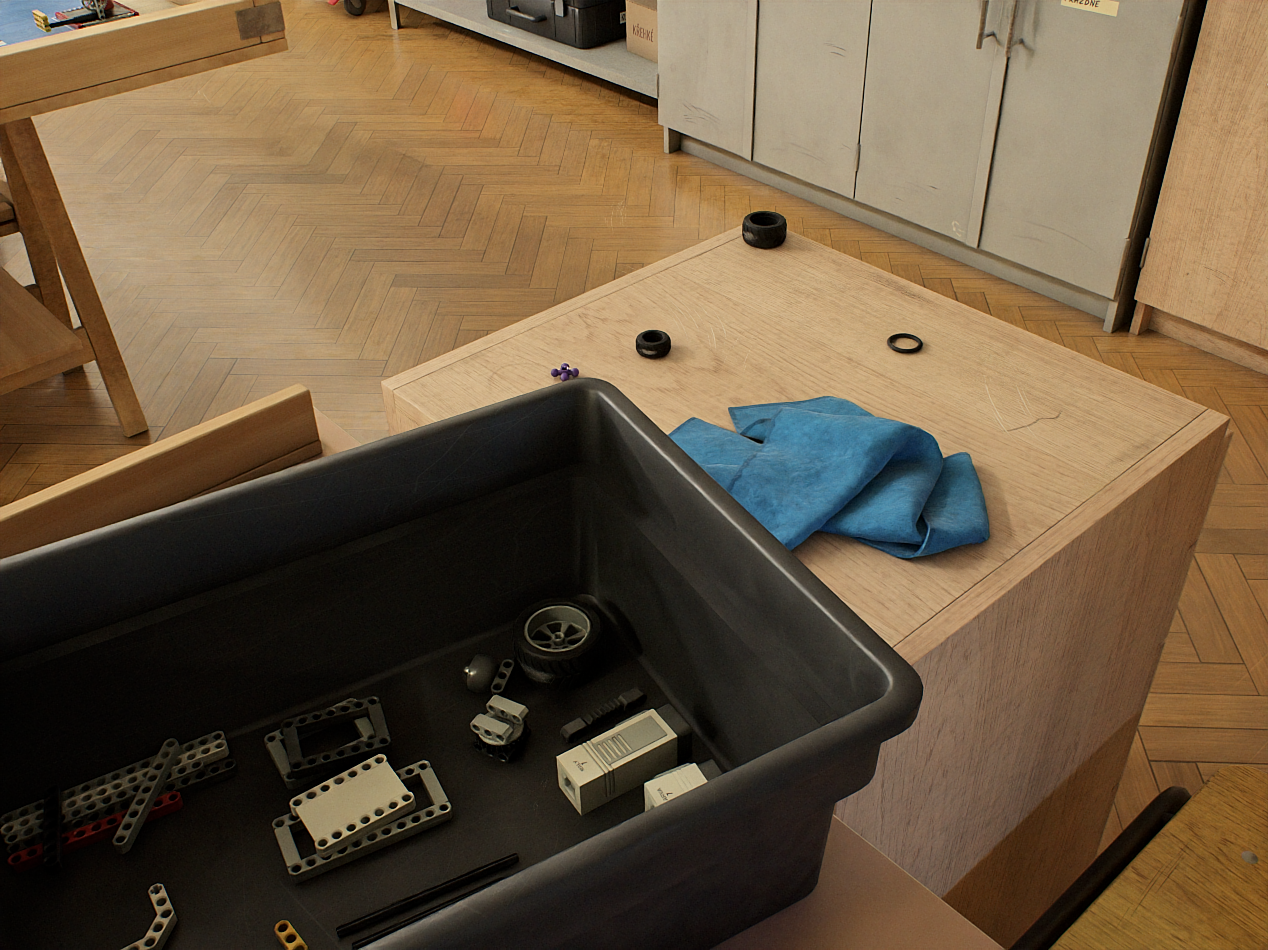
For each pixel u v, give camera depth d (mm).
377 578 716
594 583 793
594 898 499
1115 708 1101
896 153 2656
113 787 680
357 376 2396
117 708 670
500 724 687
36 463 2187
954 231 2626
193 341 2517
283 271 2756
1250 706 1674
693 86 3040
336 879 636
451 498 728
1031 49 2318
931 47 2480
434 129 3416
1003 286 2629
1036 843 1122
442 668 755
